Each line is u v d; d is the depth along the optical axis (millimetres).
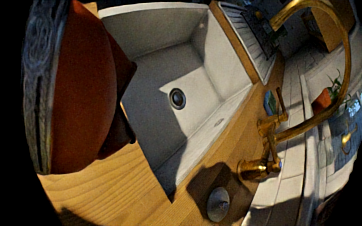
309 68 555
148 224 140
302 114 371
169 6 445
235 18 652
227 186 247
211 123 496
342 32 100
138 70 516
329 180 166
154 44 569
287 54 1234
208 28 663
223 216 204
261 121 395
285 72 940
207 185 225
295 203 150
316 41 685
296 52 1095
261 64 615
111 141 59
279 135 270
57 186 70
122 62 79
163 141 464
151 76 542
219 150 276
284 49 1248
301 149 259
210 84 733
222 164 265
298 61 846
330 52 417
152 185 174
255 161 251
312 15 467
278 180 251
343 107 287
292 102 505
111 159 155
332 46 386
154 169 401
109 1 1268
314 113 358
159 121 487
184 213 178
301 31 1029
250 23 744
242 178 266
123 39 402
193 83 663
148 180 175
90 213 95
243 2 3059
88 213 92
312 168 158
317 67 485
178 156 389
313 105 372
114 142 61
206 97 677
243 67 583
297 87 564
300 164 223
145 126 448
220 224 198
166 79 581
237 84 630
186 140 517
